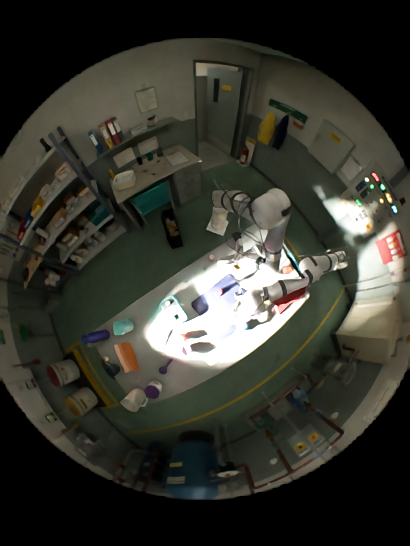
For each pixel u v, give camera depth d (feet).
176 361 2.513
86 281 5.807
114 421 3.753
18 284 3.059
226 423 4.073
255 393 4.538
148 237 6.295
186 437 3.482
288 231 6.371
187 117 3.635
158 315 2.744
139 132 3.009
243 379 4.773
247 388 4.638
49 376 2.431
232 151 7.873
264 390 4.552
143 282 5.807
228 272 2.945
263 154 6.069
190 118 3.738
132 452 2.371
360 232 3.135
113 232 6.051
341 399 2.013
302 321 5.310
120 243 6.254
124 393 4.463
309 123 2.423
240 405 4.387
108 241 5.942
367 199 2.123
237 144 6.533
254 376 4.787
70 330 5.131
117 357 2.484
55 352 4.049
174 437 3.725
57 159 1.915
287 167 5.393
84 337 1.849
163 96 2.247
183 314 2.580
